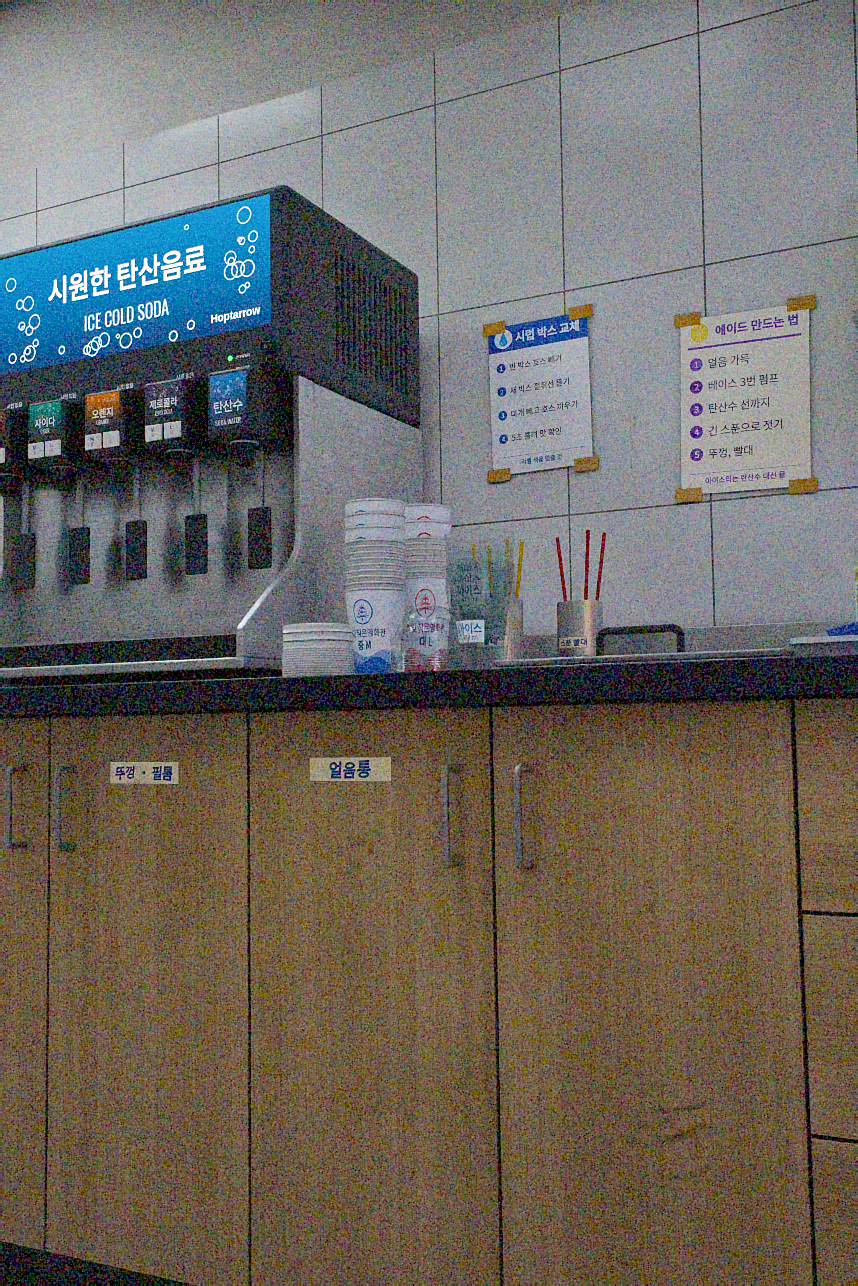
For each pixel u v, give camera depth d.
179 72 2.640
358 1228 1.547
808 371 2.010
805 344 2.014
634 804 1.414
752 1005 1.344
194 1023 1.676
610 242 2.180
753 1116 1.338
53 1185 1.772
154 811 1.725
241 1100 1.636
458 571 1.732
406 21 2.392
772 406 2.033
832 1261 1.295
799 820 1.331
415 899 1.535
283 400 1.910
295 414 1.897
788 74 2.054
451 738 1.524
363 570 1.793
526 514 2.226
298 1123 1.594
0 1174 1.818
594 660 1.482
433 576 1.931
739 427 2.055
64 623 2.140
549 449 2.207
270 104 2.528
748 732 1.360
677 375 2.112
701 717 1.385
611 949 1.418
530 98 2.264
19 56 2.855
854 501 1.971
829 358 2.000
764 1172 1.330
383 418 2.130
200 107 2.610
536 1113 1.449
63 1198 1.762
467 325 2.299
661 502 2.114
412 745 1.547
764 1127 1.332
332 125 2.457
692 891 1.379
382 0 2.419
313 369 1.935
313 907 1.601
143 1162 1.702
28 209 2.819
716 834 1.371
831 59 2.024
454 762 1.520
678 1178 1.371
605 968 1.420
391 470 2.148
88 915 1.769
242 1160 1.630
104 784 1.768
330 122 2.460
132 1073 1.719
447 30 2.350
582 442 2.180
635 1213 1.391
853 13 2.012
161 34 2.667
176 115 2.638
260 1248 1.610
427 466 2.322
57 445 1.994
